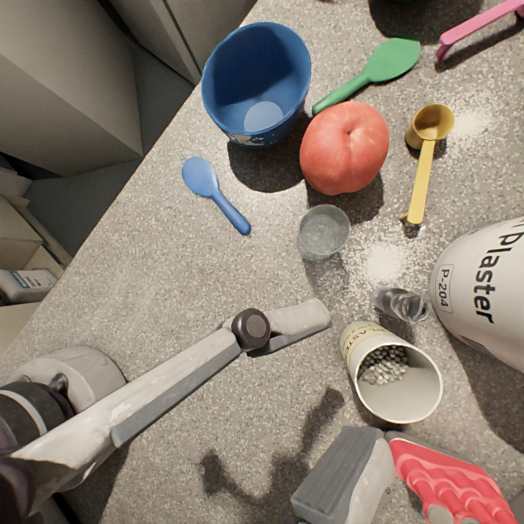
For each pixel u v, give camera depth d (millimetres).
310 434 248
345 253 245
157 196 293
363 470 61
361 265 241
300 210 255
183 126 287
